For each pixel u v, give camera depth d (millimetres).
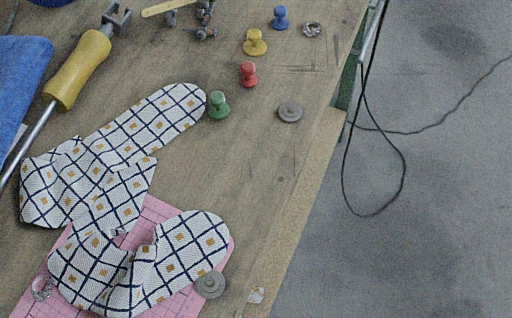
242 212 461
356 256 1327
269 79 548
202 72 558
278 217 464
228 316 408
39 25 625
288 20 600
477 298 1237
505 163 1463
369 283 1283
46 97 513
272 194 470
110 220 455
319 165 1284
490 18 1834
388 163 1482
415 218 1379
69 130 523
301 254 1339
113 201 466
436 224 1365
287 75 550
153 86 550
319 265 1319
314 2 617
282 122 515
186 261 430
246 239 446
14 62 531
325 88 538
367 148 1515
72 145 507
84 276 413
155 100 533
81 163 490
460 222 1363
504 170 1449
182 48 581
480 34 1781
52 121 531
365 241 1350
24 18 637
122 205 463
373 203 1412
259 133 509
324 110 544
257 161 491
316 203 1421
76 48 538
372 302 1255
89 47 538
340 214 1398
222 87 544
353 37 603
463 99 1602
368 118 1577
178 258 432
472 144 1507
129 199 465
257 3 620
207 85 547
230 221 457
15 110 519
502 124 1545
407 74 1674
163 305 412
